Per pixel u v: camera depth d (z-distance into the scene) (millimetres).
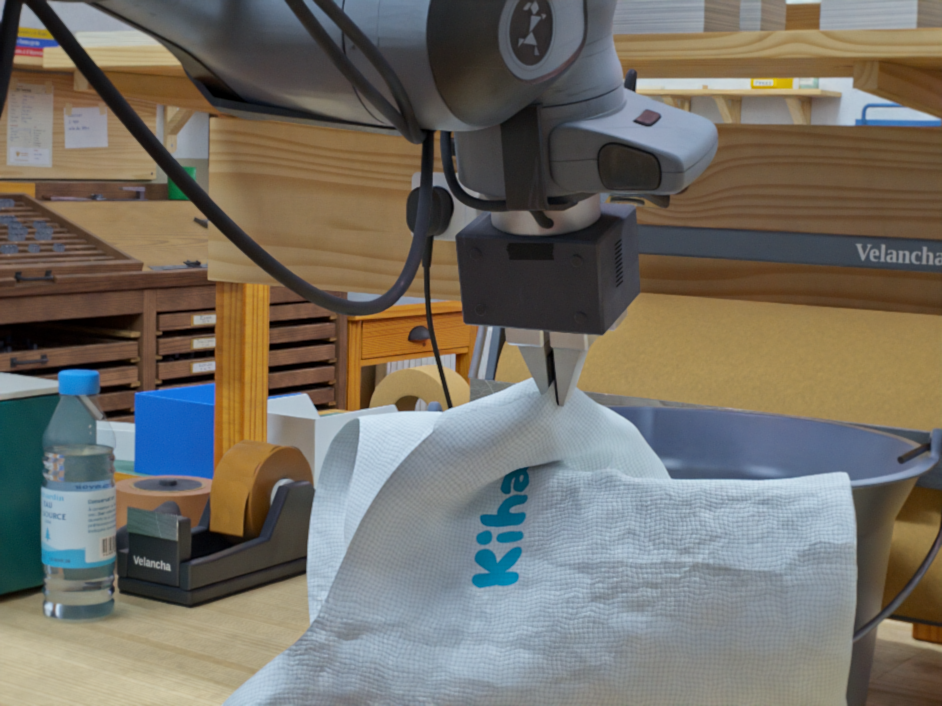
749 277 1526
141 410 2133
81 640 1400
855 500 959
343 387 4607
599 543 908
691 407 1229
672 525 905
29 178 4413
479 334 1410
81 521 1436
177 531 1505
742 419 1209
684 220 1559
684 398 1311
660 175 826
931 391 1208
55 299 3755
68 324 4117
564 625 896
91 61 548
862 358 1249
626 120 844
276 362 4381
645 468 1005
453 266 1711
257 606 1523
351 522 984
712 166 1539
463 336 5078
